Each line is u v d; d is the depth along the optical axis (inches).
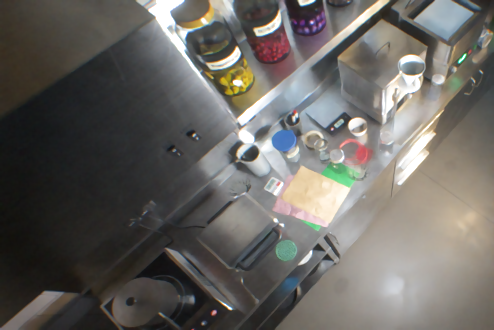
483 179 95.41
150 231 49.47
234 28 38.93
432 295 83.37
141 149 20.32
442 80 57.17
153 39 16.81
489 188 94.38
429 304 82.56
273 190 54.04
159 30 16.76
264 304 62.57
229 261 45.77
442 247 87.93
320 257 65.97
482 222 90.61
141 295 40.72
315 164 56.76
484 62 66.56
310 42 40.80
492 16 70.11
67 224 19.56
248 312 47.83
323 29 41.62
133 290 40.96
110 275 48.13
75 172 17.96
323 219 52.86
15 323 40.98
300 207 53.56
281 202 54.08
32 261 19.28
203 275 49.69
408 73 47.28
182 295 44.81
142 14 16.29
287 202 54.09
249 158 52.40
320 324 80.58
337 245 70.11
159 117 19.91
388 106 55.60
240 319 47.47
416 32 55.84
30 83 14.68
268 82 38.48
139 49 16.58
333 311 81.72
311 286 77.34
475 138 100.45
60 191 17.97
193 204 52.86
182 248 51.17
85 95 15.96
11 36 15.68
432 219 90.79
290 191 54.77
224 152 47.98
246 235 47.16
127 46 16.06
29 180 16.38
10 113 14.11
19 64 15.06
